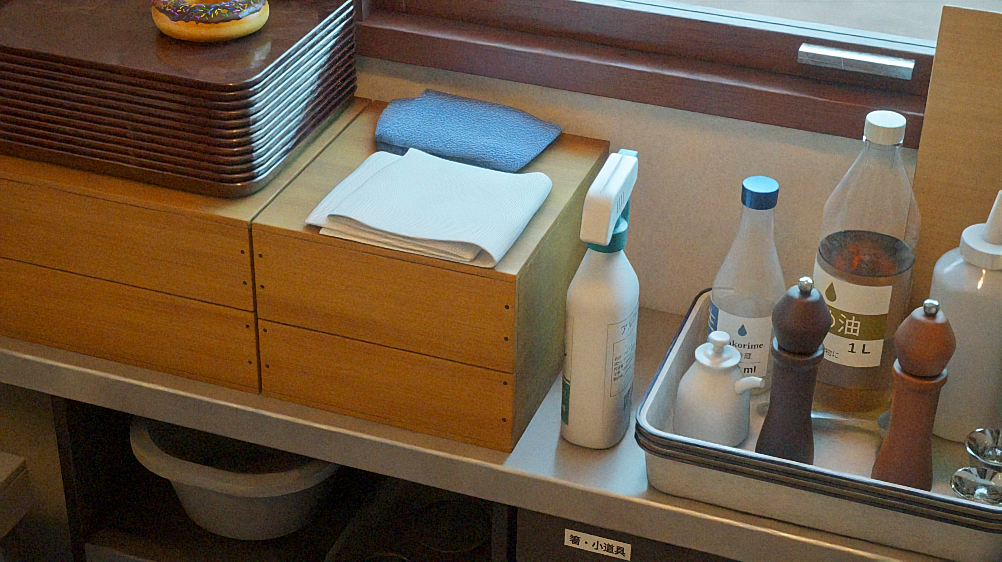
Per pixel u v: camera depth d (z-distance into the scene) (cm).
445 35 162.8
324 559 172.7
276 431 154.5
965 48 146.0
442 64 164.0
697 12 157.8
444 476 150.2
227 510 171.7
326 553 173.5
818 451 147.1
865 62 150.9
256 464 185.1
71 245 155.0
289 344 151.8
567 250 154.0
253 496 166.2
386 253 143.3
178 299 153.7
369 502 175.3
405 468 151.3
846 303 145.7
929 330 133.1
